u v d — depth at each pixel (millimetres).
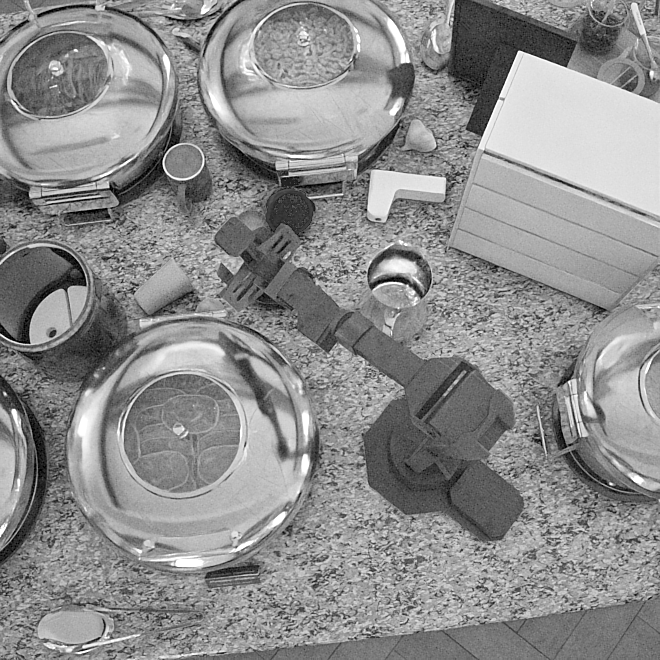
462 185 1539
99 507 1201
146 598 1318
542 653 2122
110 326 1362
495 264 1487
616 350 1181
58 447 1400
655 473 1133
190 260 1503
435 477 1288
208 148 1577
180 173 1453
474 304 1464
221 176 1557
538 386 1414
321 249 1504
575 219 1206
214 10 1671
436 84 1611
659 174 1134
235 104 1409
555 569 1317
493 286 1474
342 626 1298
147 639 1298
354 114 1396
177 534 1177
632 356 1168
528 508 1349
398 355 1014
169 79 1455
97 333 1321
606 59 1559
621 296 1379
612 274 1313
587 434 1180
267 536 1206
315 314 1076
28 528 1353
